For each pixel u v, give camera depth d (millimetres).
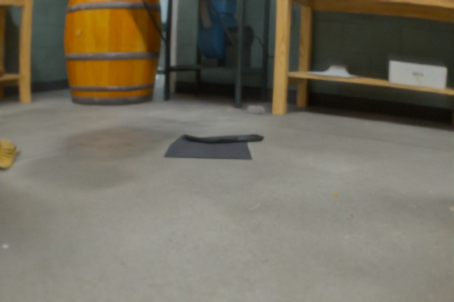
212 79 3073
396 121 2261
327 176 1148
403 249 690
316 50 2650
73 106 2359
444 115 2298
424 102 2362
